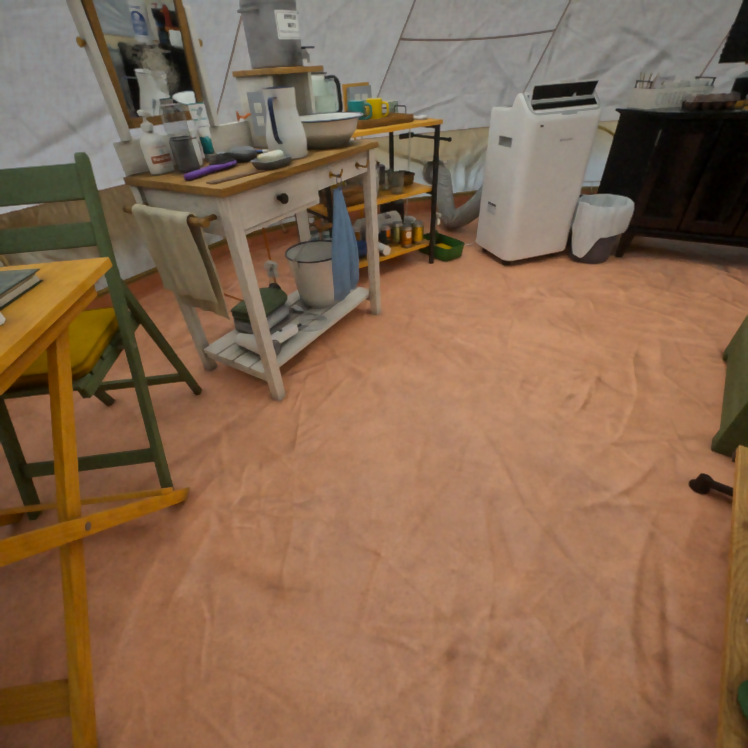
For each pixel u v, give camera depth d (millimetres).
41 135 1435
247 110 1456
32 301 664
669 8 2017
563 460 1191
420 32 2045
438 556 983
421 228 2284
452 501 1104
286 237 2890
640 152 2065
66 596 707
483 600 896
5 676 829
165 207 1199
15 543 579
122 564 1010
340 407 1436
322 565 980
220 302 1242
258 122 1412
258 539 1044
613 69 2404
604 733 711
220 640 862
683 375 1474
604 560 953
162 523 1097
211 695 786
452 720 737
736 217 1969
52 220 1821
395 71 2278
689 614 853
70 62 1267
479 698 760
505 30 2120
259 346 1336
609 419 1318
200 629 882
